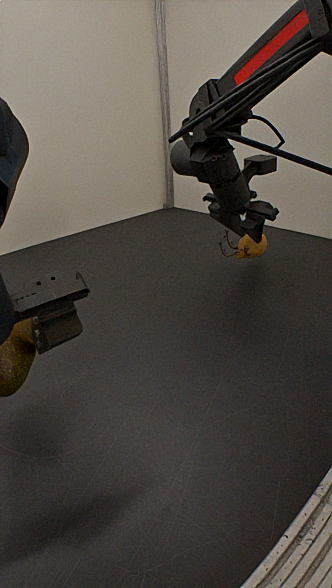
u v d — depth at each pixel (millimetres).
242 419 341
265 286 602
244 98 375
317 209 801
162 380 401
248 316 516
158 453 312
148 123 1021
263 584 192
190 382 395
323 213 793
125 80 916
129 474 293
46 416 360
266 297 566
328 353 424
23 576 214
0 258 827
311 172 777
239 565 218
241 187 526
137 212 1109
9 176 152
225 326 496
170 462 302
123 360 440
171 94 1004
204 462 300
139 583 211
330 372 392
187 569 219
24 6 669
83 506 267
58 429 343
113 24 828
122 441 326
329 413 337
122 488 281
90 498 273
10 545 236
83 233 969
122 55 881
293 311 521
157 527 249
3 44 676
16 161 158
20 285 673
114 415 357
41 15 703
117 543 238
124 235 927
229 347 450
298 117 746
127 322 522
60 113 827
